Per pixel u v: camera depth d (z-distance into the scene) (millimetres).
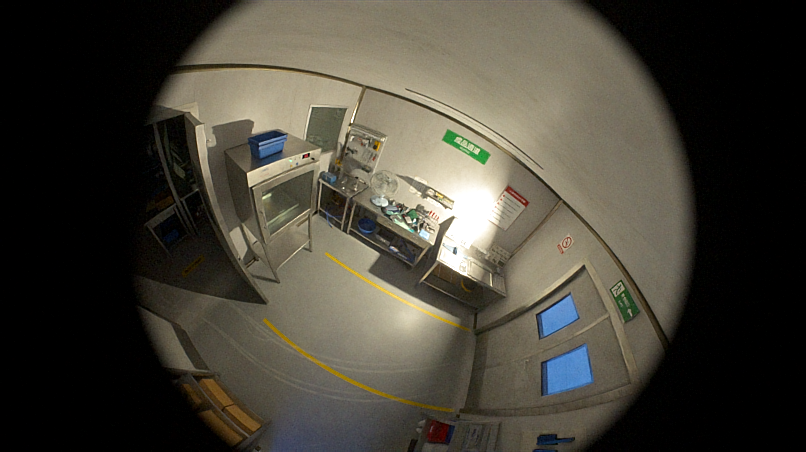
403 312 2242
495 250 2627
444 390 1467
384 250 2987
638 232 155
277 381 843
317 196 2703
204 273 1034
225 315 960
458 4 57
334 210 2891
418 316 2279
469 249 2660
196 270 953
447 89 499
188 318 540
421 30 134
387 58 337
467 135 1989
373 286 2371
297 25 115
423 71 376
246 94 618
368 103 2103
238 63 344
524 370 1046
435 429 882
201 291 874
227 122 612
